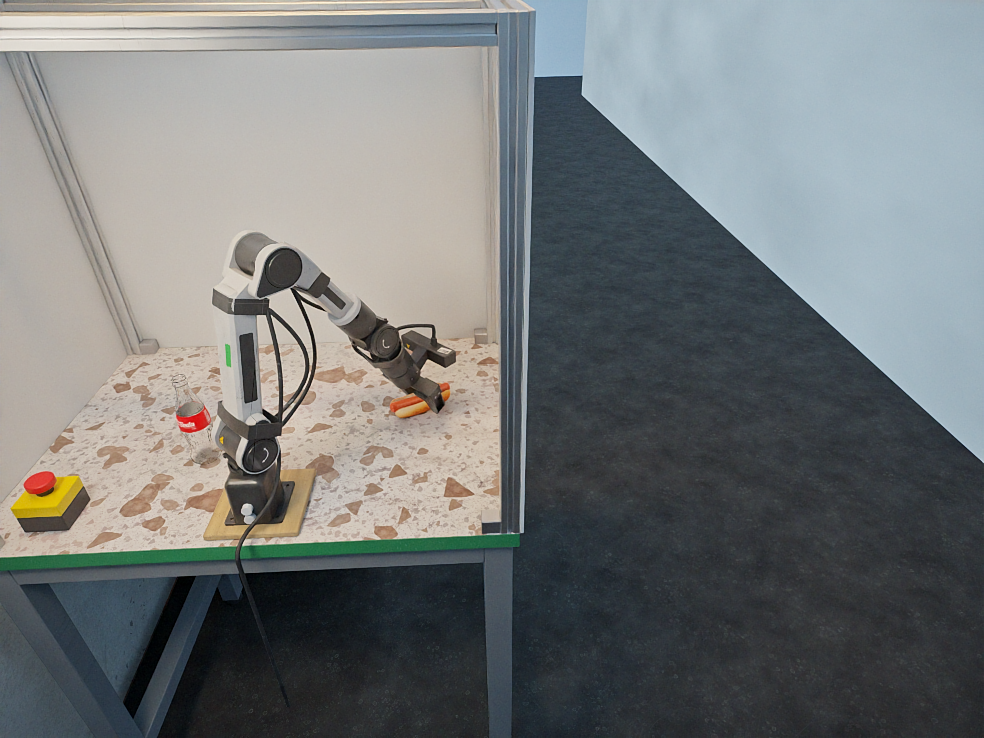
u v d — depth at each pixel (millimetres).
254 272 831
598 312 3383
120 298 1337
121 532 973
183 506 1017
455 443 1139
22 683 1144
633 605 1848
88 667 1154
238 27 571
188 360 1391
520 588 1902
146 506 1018
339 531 967
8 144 1075
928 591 1881
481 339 1428
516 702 1612
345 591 1902
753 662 1697
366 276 1360
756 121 3909
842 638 1755
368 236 1310
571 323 3285
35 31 572
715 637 1759
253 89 1147
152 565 976
